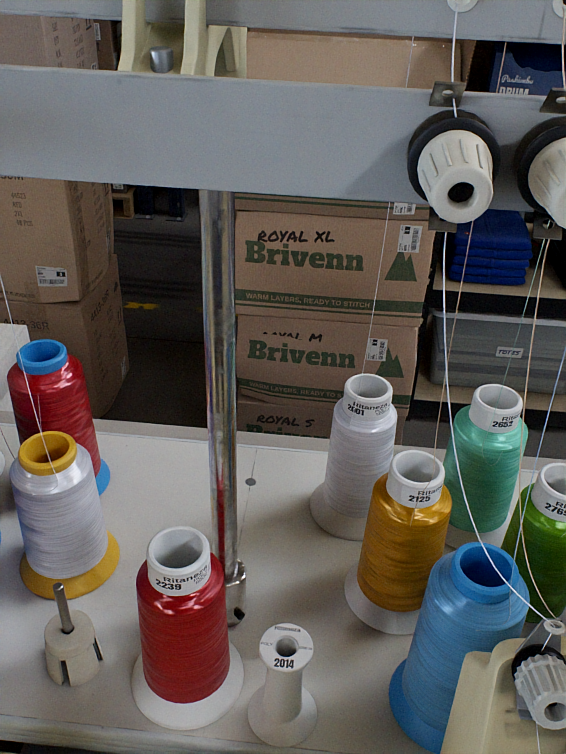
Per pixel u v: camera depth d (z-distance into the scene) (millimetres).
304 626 489
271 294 2044
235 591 468
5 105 211
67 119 211
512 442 500
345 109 202
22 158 220
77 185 2188
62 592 420
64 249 2225
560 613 483
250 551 540
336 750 423
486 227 2460
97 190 2356
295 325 2099
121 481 594
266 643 401
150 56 210
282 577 521
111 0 218
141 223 4075
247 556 536
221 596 400
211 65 230
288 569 527
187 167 216
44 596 500
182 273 3619
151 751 434
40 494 453
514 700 252
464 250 2381
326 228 1913
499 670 250
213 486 420
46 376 511
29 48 1886
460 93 192
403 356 2127
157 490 587
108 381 2665
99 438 636
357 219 1893
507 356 2637
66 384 515
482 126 192
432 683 403
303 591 512
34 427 525
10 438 632
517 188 210
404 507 441
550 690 225
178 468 609
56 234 2196
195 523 560
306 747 424
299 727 426
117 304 2701
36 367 505
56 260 2250
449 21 212
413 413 2720
